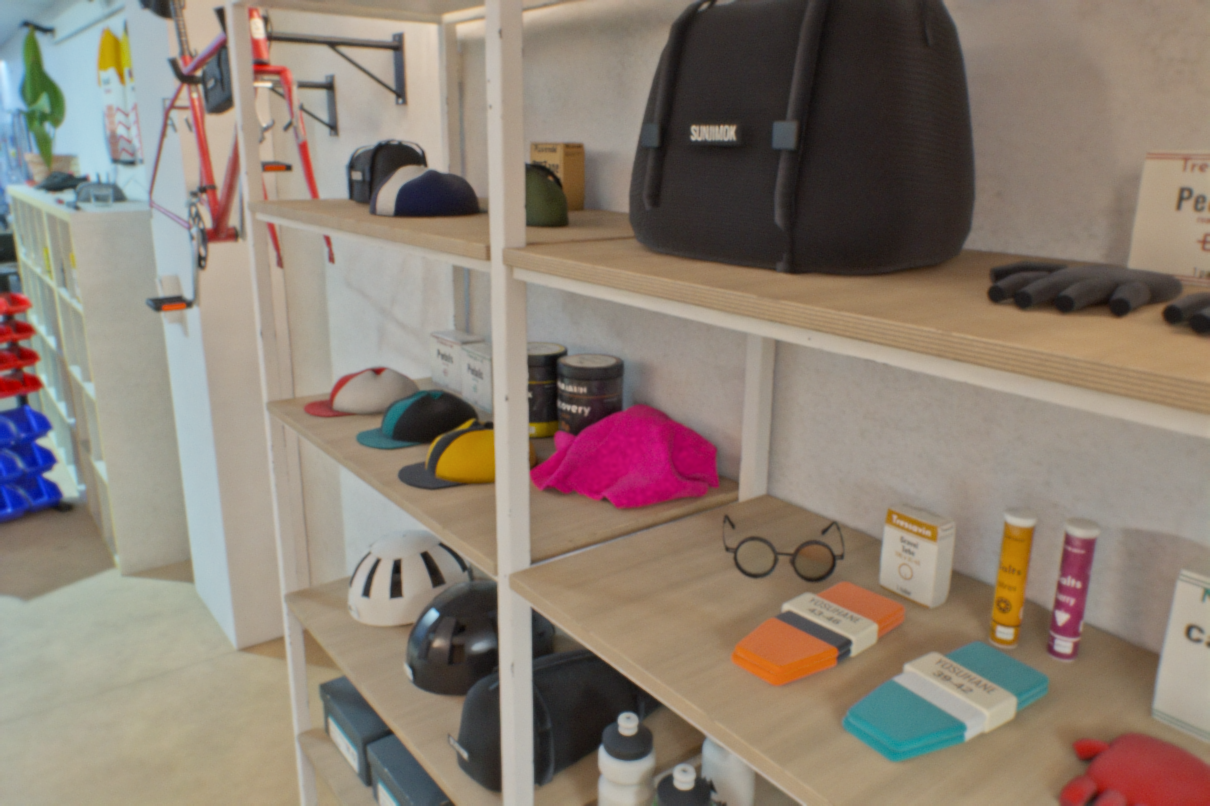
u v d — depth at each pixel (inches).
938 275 32.33
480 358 68.30
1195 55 33.27
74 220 132.33
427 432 61.22
